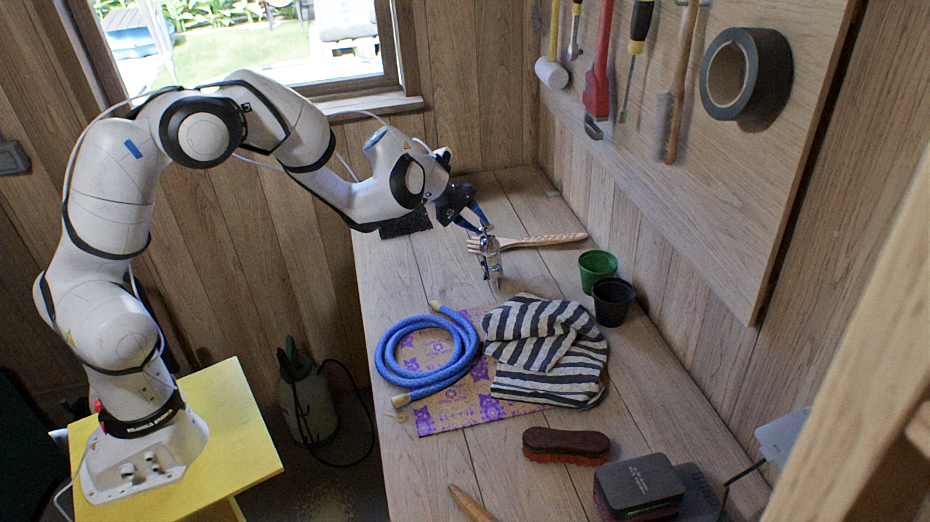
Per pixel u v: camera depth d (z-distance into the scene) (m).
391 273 1.497
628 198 1.316
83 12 1.477
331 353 2.224
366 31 5.163
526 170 1.883
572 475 1.014
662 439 1.060
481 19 1.634
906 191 0.635
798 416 0.781
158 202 1.735
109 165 0.829
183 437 1.070
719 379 1.078
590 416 1.110
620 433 1.076
